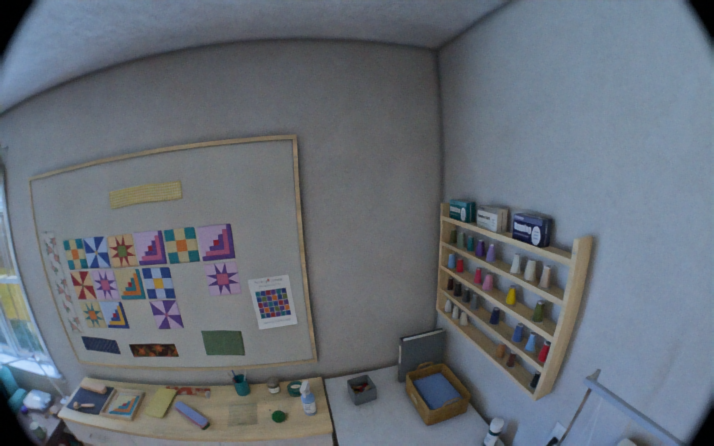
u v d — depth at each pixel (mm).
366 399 1238
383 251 1406
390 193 1358
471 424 1025
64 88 786
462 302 1204
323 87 1179
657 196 400
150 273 1088
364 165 1299
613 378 488
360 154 1284
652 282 416
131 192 1001
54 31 406
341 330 1434
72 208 907
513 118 865
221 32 910
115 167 956
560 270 727
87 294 993
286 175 1186
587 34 484
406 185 1371
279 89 1131
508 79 846
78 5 375
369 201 1338
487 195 1074
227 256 1180
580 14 478
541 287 746
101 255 996
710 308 246
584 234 634
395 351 1555
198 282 1163
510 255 963
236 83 1074
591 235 610
